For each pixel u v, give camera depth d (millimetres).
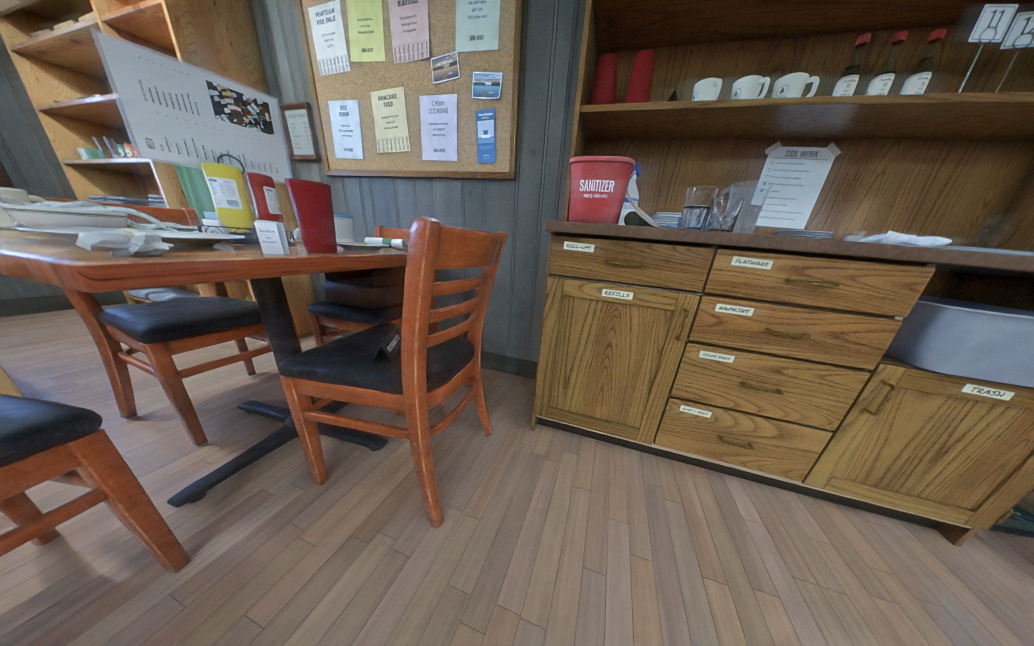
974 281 872
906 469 765
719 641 565
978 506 736
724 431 890
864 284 654
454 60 1168
